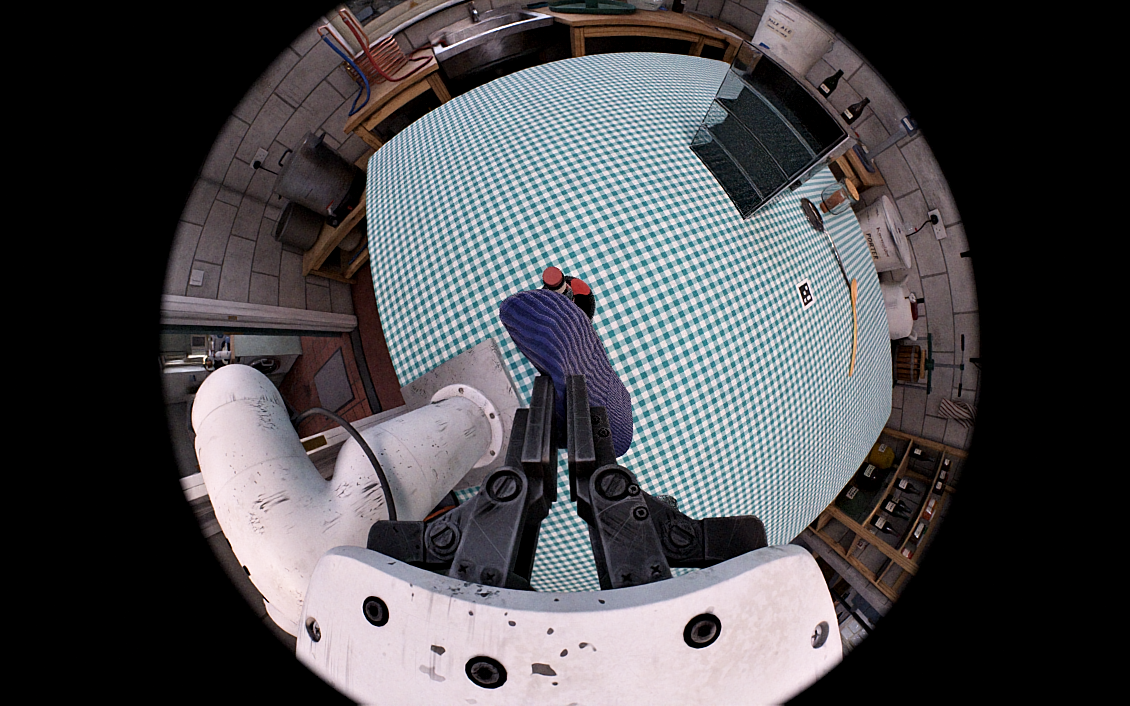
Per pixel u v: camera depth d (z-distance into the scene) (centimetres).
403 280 32.2
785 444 28.8
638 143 29.7
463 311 31.6
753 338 29.2
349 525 6.0
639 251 30.1
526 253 30.9
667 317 30.0
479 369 29.6
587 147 30.2
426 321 32.0
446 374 29.9
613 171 30.1
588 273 30.5
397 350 32.4
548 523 31.3
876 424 25.6
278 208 48.1
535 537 5.4
